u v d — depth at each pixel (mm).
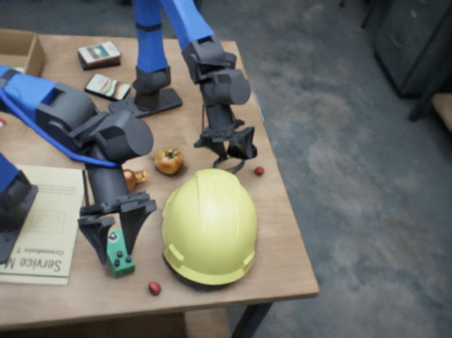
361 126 2701
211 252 962
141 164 1223
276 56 2984
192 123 1348
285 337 1837
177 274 1016
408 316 1987
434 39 2583
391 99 2909
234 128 1073
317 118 2679
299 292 1070
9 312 933
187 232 969
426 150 2667
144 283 1019
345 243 2167
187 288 1029
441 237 2287
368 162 2526
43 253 1016
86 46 1481
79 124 725
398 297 2036
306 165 2434
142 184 1184
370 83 2975
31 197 1086
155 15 1140
